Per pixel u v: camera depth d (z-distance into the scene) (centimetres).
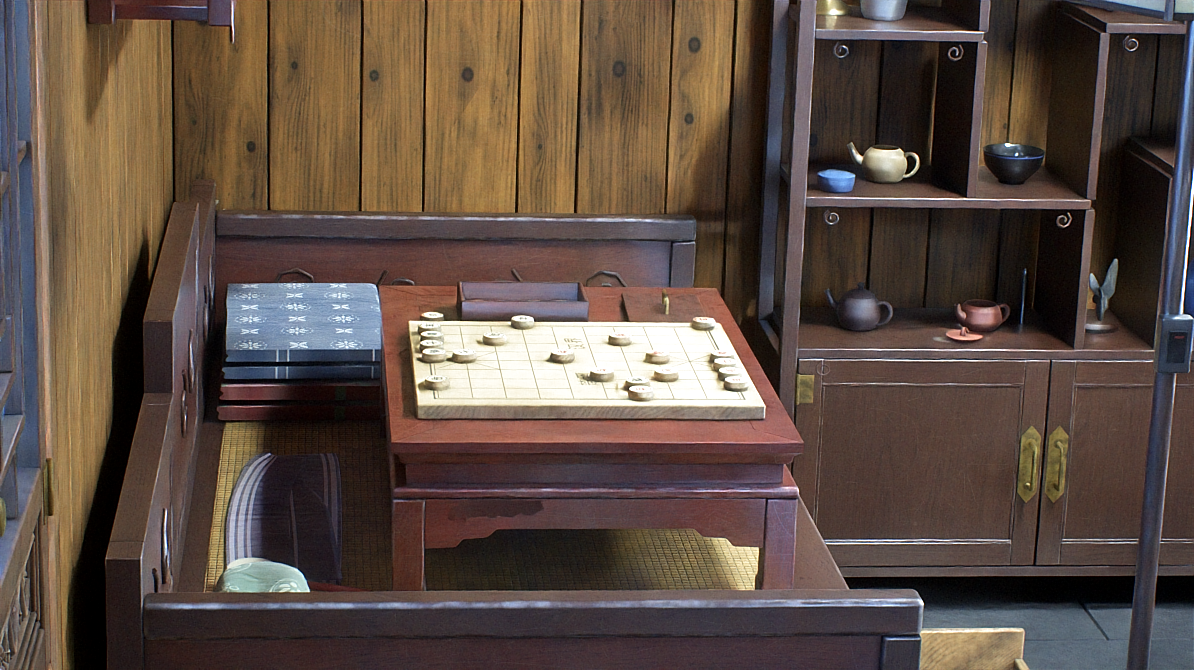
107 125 341.3
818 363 474.5
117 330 359.7
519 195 494.4
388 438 375.2
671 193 497.3
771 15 485.5
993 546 487.5
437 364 379.7
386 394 395.2
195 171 487.2
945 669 439.6
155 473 319.5
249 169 488.1
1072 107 480.7
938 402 479.2
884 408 478.4
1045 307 497.9
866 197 467.3
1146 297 484.9
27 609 239.4
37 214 236.5
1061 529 488.0
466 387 369.0
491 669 300.4
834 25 462.9
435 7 483.4
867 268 506.2
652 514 357.9
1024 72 497.9
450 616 296.7
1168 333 281.2
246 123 485.8
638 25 488.1
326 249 484.9
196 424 418.1
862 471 481.3
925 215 503.4
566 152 493.1
